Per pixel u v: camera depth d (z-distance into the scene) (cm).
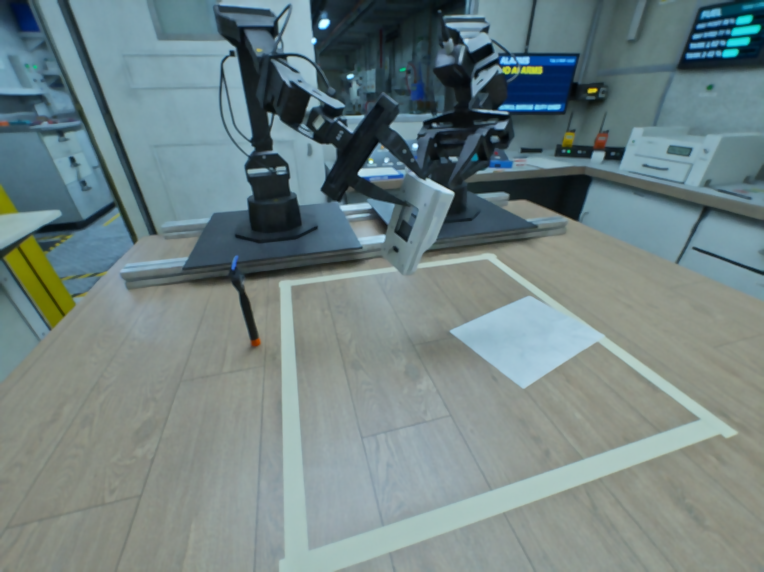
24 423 39.3
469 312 59.0
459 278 70.0
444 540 28.7
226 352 50.3
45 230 302.3
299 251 71.7
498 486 32.7
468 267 74.4
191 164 164.4
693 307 59.8
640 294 63.9
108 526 29.8
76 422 39.4
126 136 152.6
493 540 28.7
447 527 29.6
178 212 174.5
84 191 315.1
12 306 87.5
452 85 46.5
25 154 271.3
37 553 27.9
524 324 55.7
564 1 185.7
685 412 40.0
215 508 31.1
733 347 50.2
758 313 58.0
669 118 165.9
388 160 167.6
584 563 27.2
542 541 28.6
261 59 46.6
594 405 41.1
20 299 89.7
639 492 32.0
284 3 140.6
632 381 44.5
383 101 40.8
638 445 36.3
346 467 34.5
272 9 140.8
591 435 37.5
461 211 91.1
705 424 38.5
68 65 134.9
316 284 68.2
